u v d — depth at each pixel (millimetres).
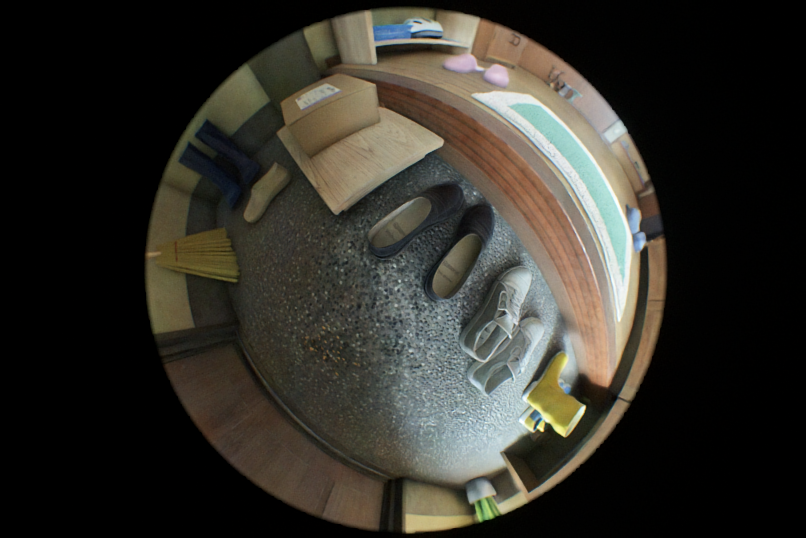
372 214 344
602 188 166
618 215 163
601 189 168
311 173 262
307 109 158
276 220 345
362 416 292
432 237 339
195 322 138
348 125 243
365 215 344
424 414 294
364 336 317
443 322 321
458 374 308
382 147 267
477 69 214
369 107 220
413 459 267
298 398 292
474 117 180
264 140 373
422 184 353
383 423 290
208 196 285
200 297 186
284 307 321
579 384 281
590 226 162
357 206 346
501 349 292
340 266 332
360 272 331
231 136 207
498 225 344
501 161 213
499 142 183
